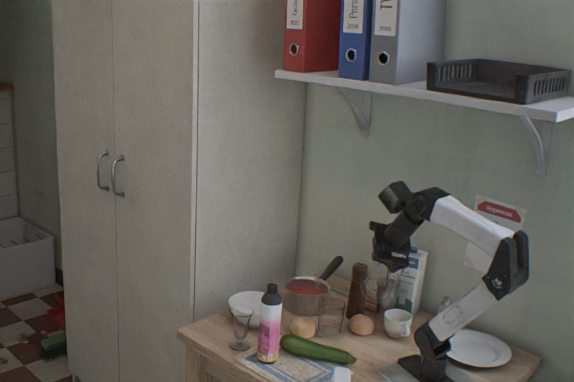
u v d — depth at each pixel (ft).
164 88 6.321
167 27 6.108
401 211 4.931
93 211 7.862
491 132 5.314
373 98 6.267
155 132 6.571
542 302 5.160
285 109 6.799
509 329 5.459
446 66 4.918
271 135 6.761
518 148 5.134
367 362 5.313
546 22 4.719
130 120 6.886
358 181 6.607
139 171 6.925
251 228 6.918
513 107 4.213
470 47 5.322
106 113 7.236
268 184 6.914
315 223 7.191
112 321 7.984
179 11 5.925
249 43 6.266
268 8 6.311
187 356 6.009
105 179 7.507
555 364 5.122
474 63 5.204
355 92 6.430
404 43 4.977
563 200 4.876
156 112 6.496
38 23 11.502
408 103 5.953
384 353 5.436
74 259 8.489
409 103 5.944
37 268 12.281
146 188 6.878
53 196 12.230
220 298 6.891
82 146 7.792
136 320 7.526
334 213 6.944
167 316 6.997
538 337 5.230
